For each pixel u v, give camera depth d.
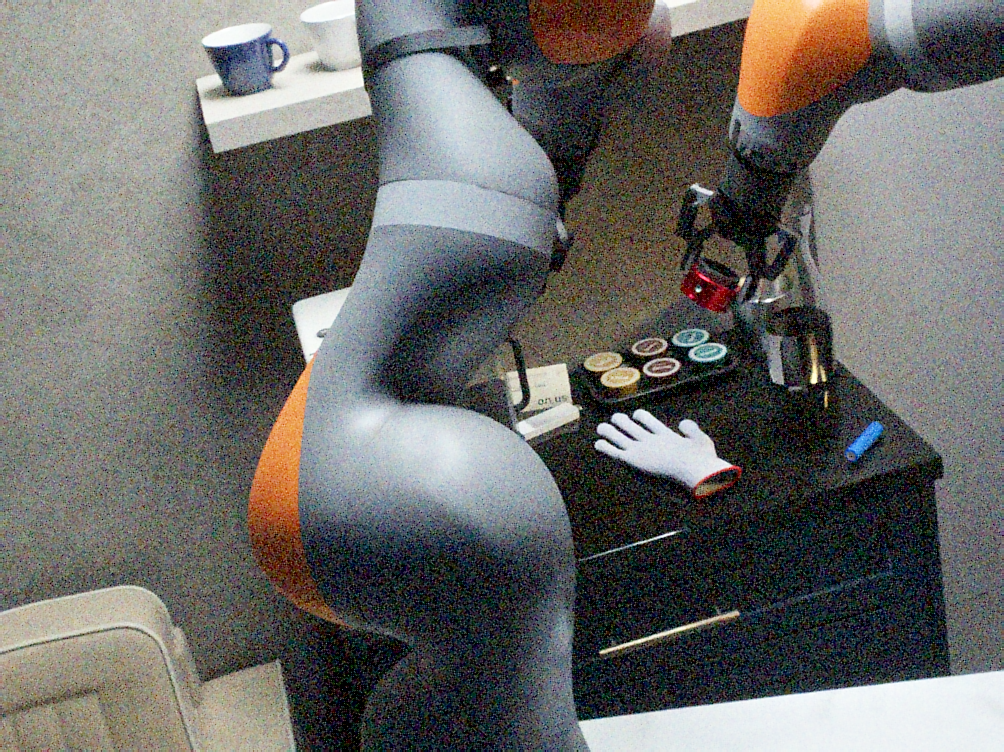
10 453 2.011
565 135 1.574
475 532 1.029
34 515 2.054
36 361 1.969
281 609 2.198
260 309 2.007
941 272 2.218
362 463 1.057
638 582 1.768
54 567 2.091
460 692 1.084
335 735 2.307
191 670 2.103
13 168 1.866
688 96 2.021
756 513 1.750
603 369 2.050
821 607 1.841
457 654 1.065
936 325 2.252
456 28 1.123
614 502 1.816
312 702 2.274
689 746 1.385
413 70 1.116
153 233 1.935
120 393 2.011
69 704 1.971
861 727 1.368
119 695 1.976
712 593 1.806
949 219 2.185
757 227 1.693
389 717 1.155
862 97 1.596
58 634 1.958
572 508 1.821
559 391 2.050
